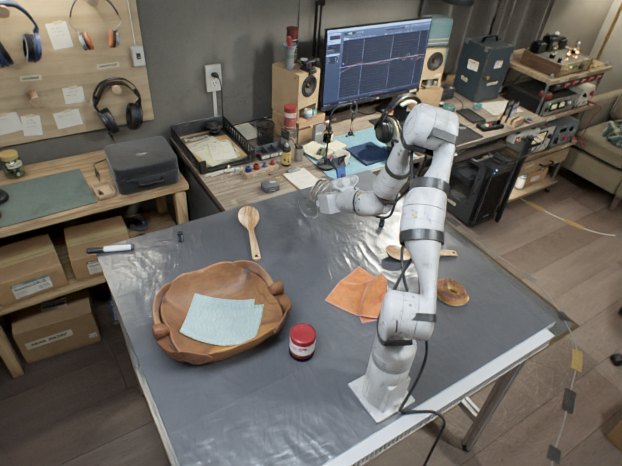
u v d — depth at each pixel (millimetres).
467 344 1283
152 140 1871
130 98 1920
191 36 1941
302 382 1154
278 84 2095
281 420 1074
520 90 2801
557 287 2641
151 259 1443
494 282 1480
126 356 2087
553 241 2963
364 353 1234
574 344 2334
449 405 1165
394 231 1640
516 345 1293
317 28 2238
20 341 1932
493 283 1476
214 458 998
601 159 3175
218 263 1324
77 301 2051
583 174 3316
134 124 1892
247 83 2206
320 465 1003
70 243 1905
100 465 1725
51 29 1635
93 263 1887
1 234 1569
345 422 1082
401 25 2166
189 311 1265
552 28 3228
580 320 2461
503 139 3075
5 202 1674
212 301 1307
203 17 1923
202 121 2159
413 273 1484
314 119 2169
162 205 2264
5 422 1821
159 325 1150
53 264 1809
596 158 3232
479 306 1395
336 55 2062
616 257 2887
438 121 1006
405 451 1852
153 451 1778
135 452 1770
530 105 2769
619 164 3063
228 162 1995
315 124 2110
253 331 1232
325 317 1318
